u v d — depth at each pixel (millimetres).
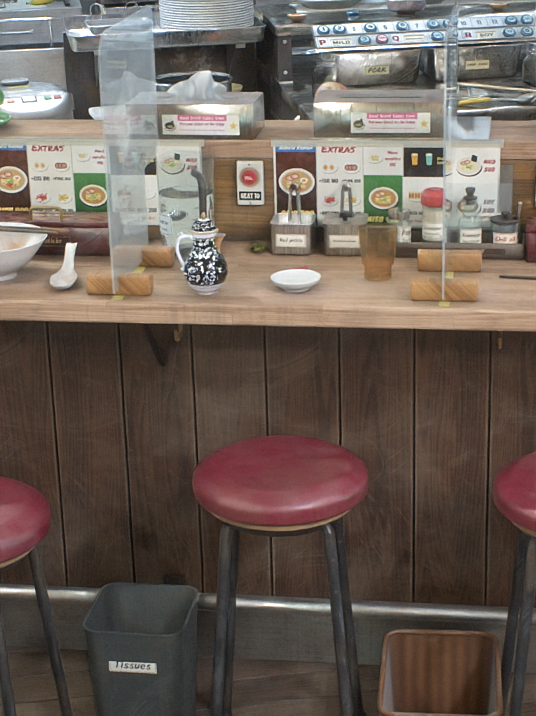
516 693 2772
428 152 3029
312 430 3200
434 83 4675
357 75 4648
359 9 4940
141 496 3306
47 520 2700
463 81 4692
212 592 3358
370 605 3141
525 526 2672
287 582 3324
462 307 2716
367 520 3250
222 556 2795
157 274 2946
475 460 3171
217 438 3236
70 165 3141
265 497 2715
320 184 3081
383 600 3306
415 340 3105
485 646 3095
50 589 3237
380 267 2949
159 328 3173
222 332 3156
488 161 3019
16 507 2692
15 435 3300
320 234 3121
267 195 3110
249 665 3373
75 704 3249
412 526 3240
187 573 3352
